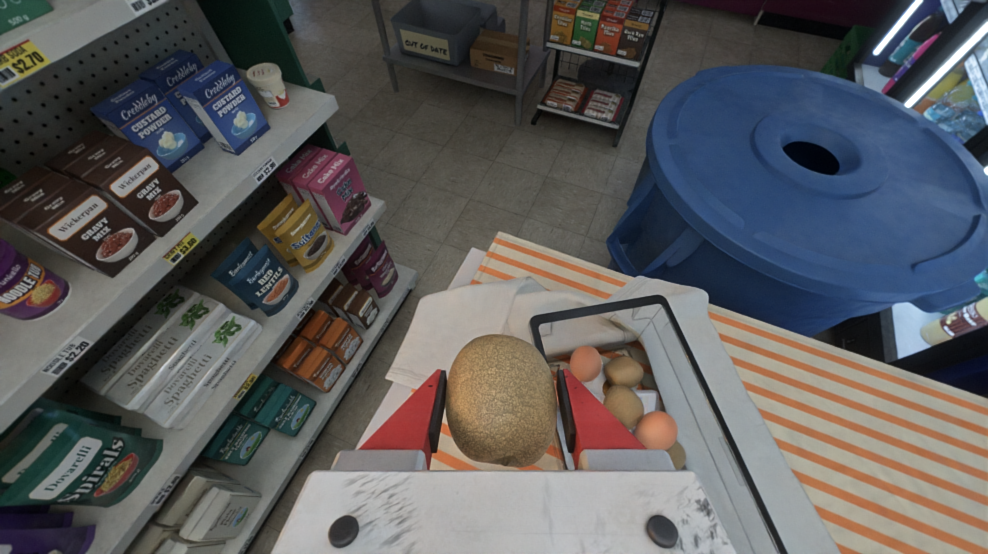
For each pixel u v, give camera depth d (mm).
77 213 567
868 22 2548
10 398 540
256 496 1076
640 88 2388
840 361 571
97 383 805
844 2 2518
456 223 1816
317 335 1215
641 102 2314
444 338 583
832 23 2621
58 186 573
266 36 848
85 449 669
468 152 2073
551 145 2107
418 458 112
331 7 2896
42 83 680
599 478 90
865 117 884
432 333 588
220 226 1093
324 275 1048
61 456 642
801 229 710
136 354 840
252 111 789
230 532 1021
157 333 867
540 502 85
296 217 938
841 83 953
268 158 797
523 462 138
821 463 499
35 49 477
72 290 628
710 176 779
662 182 795
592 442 119
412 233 1783
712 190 759
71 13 498
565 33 1791
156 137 720
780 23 2759
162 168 649
